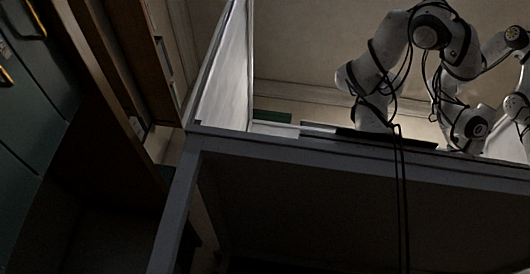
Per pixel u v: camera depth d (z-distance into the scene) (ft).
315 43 8.738
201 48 9.536
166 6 7.819
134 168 3.683
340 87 3.700
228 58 4.631
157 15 7.408
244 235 5.398
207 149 2.727
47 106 2.023
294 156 2.713
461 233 3.983
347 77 3.580
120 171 3.839
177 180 2.569
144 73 6.587
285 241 5.341
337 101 10.191
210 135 2.800
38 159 1.993
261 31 8.673
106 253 4.959
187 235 6.051
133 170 3.740
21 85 1.746
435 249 4.714
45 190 4.324
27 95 1.813
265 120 8.629
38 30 1.804
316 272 6.943
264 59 9.561
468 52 2.671
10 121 1.696
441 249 4.684
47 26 1.904
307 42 8.754
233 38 4.745
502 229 3.708
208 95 3.756
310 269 6.733
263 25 8.487
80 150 3.514
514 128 6.059
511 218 3.382
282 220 4.430
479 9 6.779
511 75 8.207
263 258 6.158
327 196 3.521
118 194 4.636
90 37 4.343
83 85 2.427
